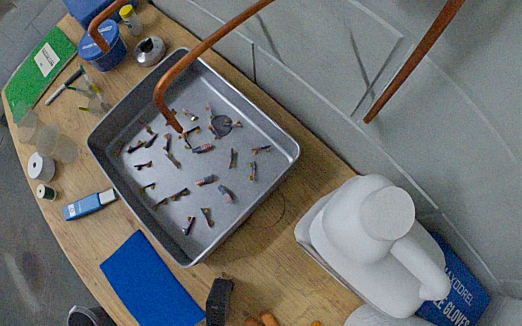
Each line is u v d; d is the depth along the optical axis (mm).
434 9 160
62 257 1296
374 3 205
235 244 472
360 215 215
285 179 500
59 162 514
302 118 535
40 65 576
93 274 453
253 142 506
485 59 151
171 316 431
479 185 253
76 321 1055
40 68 573
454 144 252
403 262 223
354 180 268
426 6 164
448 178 300
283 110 534
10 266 1252
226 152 501
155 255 462
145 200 480
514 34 111
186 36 586
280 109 534
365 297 297
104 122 452
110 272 449
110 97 551
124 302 434
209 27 519
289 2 292
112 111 452
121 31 602
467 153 242
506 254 267
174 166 496
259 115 459
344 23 257
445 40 174
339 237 232
